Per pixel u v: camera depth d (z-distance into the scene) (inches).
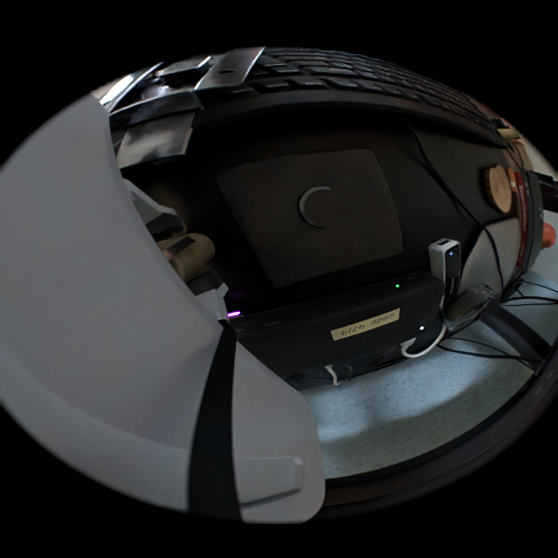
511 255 4.17
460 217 3.58
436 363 8.86
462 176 2.56
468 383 5.49
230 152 2.57
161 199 3.05
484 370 5.39
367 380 10.57
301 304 4.78
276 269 4.12
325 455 5.01
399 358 8.38
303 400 2.16
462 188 2.87
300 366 5.28
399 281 4.40
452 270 4.02
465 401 4.31
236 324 4.45
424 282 3.93
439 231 3.94
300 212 3.21
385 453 3.59
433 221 3.74
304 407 1.99
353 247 3.92
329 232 3.67
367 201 3.25
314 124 2.11
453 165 2.35
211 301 2.58
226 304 4.93
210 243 3.64
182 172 2.73
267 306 5.08
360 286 4.93
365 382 10.46
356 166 2.70
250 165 2.68
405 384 8.67
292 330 4.11
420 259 4.52
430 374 8.30
